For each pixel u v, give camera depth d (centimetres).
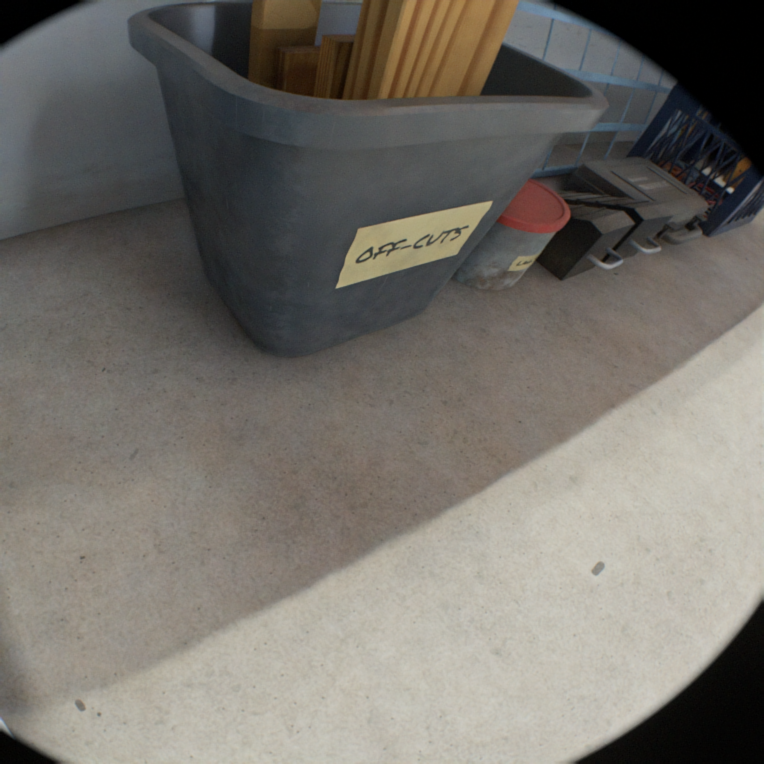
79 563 32.6
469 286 56.9
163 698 28.1
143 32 23.7
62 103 41.0
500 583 35.9
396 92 24.7
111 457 37.8
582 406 48.0
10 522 33.4
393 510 38.5
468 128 22.4
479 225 36.9
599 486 42.4
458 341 51.1
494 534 38.3
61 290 47.8
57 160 46.4
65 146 45.4
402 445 42.3
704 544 40.0
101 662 28.8
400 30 20.8
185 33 30.3
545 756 27.8
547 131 25.6
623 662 32.7
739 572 38.4
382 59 22.7
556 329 54.6
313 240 28.6
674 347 56.3
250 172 24.7
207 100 20.6
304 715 28.6
